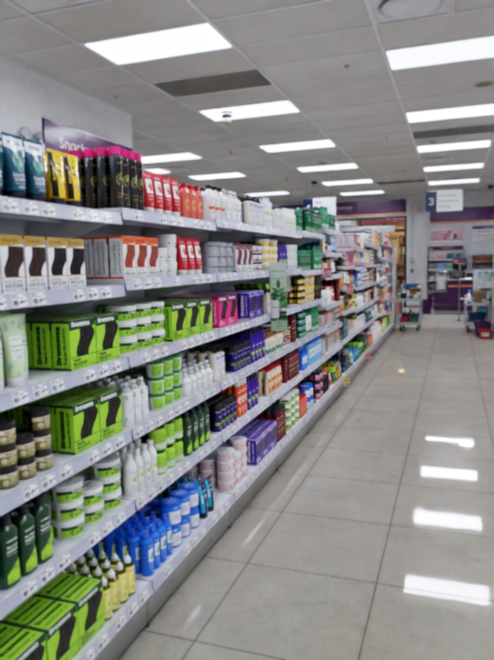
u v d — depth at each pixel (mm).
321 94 6661
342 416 5338
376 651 2114
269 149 9773
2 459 1630
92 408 2014
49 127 5780
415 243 17163
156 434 2496
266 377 3975
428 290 16968
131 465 2277
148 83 6089
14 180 1650
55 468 1802
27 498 1671
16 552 1671
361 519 3199
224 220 3089
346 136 8934
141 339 2358
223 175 12504
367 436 4711
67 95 6071
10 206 1593
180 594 2510
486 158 11137
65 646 1789
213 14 4469
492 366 7633
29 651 1638
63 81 5968
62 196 1838
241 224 3334
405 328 12120
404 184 14745
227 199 3203
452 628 2236
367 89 6512
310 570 2681
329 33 4890
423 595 2460
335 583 2568
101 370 2020
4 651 1616
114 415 2145
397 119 7931
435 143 9432
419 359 8302
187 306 2720
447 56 5494
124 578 2116
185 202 2685
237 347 3388
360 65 5708
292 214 4535
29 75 5526
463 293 14753
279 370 4225
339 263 6415
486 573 2621
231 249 3258
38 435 1771
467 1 4344
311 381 5214
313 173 12568
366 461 4123
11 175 1646
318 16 4548
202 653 2126
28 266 1697
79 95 6265
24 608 1819
